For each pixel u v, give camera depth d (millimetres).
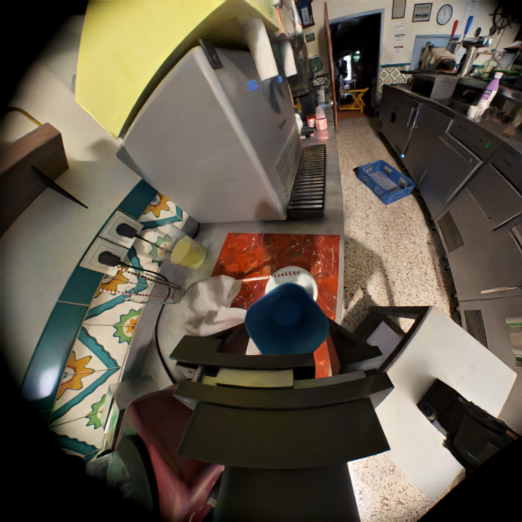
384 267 993
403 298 829
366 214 1294
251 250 350
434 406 140
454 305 660
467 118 449
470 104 546
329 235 307
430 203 969
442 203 814
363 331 709
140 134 150
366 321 742
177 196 321
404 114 1080
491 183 391
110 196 219
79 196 155
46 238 104
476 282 483
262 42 99
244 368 50
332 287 248
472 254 530
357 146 1999
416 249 967
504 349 258
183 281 372
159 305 337
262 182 238
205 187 272
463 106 578
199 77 92
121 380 181
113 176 218
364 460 352
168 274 379
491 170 379
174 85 95
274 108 237
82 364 123
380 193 1367
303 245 314
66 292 130
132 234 257
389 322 685
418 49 1232
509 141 279
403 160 1351
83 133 136
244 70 132
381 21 1027
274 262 312
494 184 375
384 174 1494
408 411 171
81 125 127
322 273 268
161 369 233
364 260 1076
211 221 433
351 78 7706
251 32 87
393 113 1358
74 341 124
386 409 190
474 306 477
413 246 988
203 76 91
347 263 1110
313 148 494
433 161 822
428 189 980
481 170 447
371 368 69
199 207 359
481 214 481
